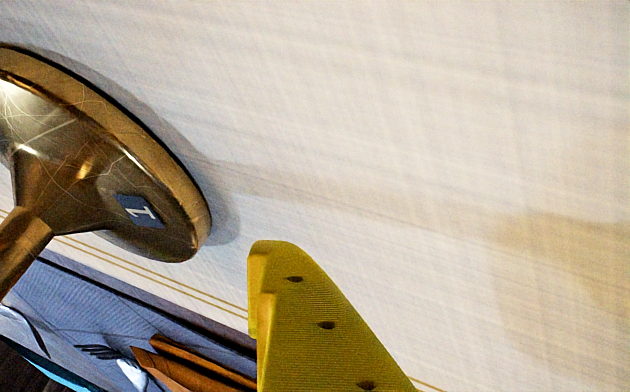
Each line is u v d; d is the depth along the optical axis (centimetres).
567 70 12.9
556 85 13.3
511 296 19.8
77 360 68.8
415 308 23.4
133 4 18.1
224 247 27.6
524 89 13.7
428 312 23.2
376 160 18.1
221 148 21.6
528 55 13.0
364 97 16.4
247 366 38.2
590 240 16.3
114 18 19.1
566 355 20.8
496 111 14.6
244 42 17.0
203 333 38.9
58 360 75.3
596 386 21.4
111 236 27.7
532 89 13.6
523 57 13.1
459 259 19.7
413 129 16.4
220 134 21.0
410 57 14.6
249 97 18.7
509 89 13.9
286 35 16.0
